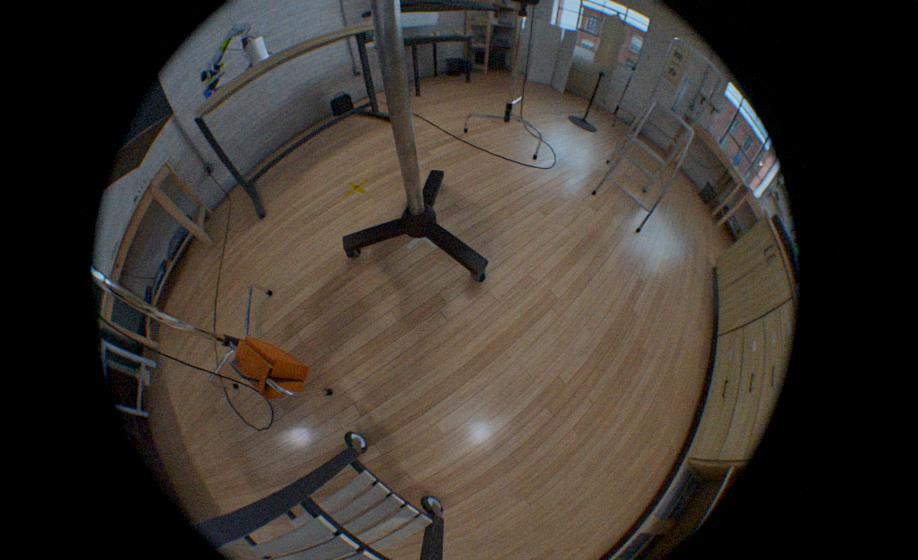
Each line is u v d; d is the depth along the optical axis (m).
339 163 1.243
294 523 0.274
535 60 1.893
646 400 0.600
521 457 0.578
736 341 0.350
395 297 0.842
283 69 0.896
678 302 0.785
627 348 0.717
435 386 0.704
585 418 0.617
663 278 0.853
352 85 1.618
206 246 1.034
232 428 0.540
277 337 0.766
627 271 0.875
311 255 0.935
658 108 1.272
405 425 0.644
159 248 0.711
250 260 0.942
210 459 0.384
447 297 0.840
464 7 0.252
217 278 0.901
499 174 1.138
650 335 0.728
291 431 0.597
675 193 1.251
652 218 1.051
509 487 0.524
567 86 2.193
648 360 0.679
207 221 1.175
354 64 1.389
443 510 0.487
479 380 0.710
